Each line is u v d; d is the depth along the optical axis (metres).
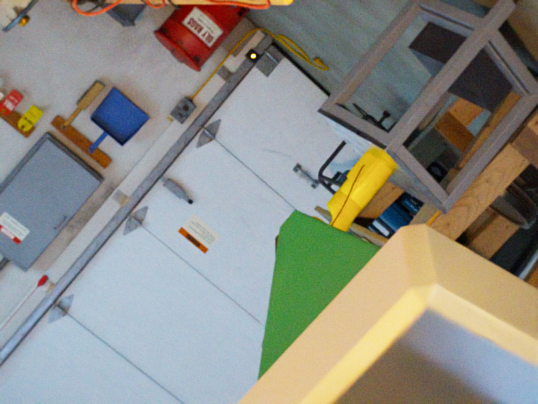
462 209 3.909
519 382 0.118
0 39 6.684
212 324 7.148
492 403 0.120
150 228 6.974
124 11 6.332
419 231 0.120
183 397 7.164
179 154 6.969
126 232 6.940
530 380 0.118
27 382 6.917
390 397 0.119
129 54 6.871
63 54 6.779
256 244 7.149
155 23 6.884
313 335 0.126
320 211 4.638
